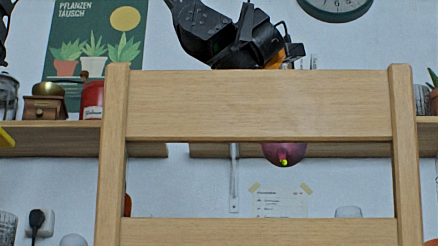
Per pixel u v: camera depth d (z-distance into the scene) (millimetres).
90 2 2398
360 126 901
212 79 932
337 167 2094
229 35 1259
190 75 935
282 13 2345
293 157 1223
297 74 928
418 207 858
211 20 1234
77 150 2106
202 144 2055
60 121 1995
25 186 2111
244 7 1242
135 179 2106
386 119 903
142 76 938
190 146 2067
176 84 932
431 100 2045
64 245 1667
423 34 2287
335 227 862
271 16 2341
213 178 2097
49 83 2106
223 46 1271
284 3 2362
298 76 928
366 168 2088
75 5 2397
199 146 2065
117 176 889
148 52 2300
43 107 2065
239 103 919
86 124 1987
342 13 2284
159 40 2319
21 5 2410
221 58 1204
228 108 918
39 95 2104
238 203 2054
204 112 917
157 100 926
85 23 2361
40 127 1994
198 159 2126
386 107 908
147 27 2343
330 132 901
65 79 2163
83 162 2138
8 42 2344
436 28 2295
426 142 2015
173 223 873
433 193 2043
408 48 2265
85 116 2054
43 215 2006
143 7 2379
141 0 2393
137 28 2342
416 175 871
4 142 1239
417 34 2287
